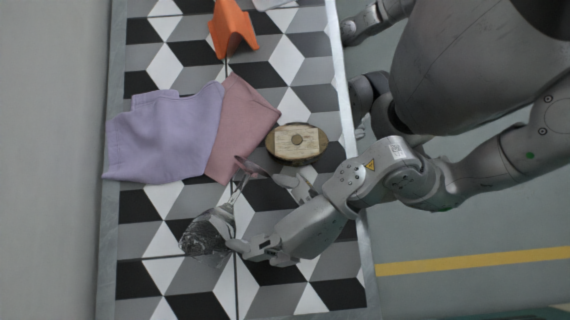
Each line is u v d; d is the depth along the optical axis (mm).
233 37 589
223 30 543
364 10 616
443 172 431
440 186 392
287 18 600
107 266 490
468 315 1150
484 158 377
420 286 1293
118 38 587
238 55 580
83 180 496
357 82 741
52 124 438
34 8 423
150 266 489
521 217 1365
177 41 586
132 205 512
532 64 305
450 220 1359
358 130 1042
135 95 555
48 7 450
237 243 407
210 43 585
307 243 371
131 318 471
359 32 636
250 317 473
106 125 539
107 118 549
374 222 1354
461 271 1309
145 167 503
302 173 527
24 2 406
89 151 518
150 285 482
